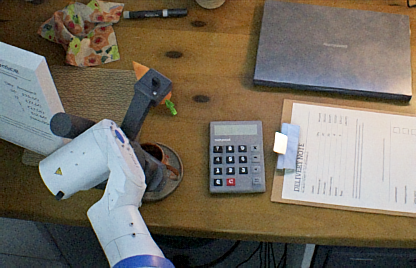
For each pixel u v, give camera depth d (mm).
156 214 1130
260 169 1185
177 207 1141
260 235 1125
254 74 1307
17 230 1235
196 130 1242
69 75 1299
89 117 1241
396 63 1345
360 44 1371
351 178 1193
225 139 1220
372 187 1183
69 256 1428
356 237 1125
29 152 1184
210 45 1373
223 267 1983
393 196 1174
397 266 1315
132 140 984
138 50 1354
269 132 1249
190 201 1150
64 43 1336
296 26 1391
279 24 1392
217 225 1124
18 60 947
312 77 1310
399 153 1231
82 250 1540
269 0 1434
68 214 1117
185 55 1353
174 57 1348
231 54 1361
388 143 1244
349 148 1232
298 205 1157
